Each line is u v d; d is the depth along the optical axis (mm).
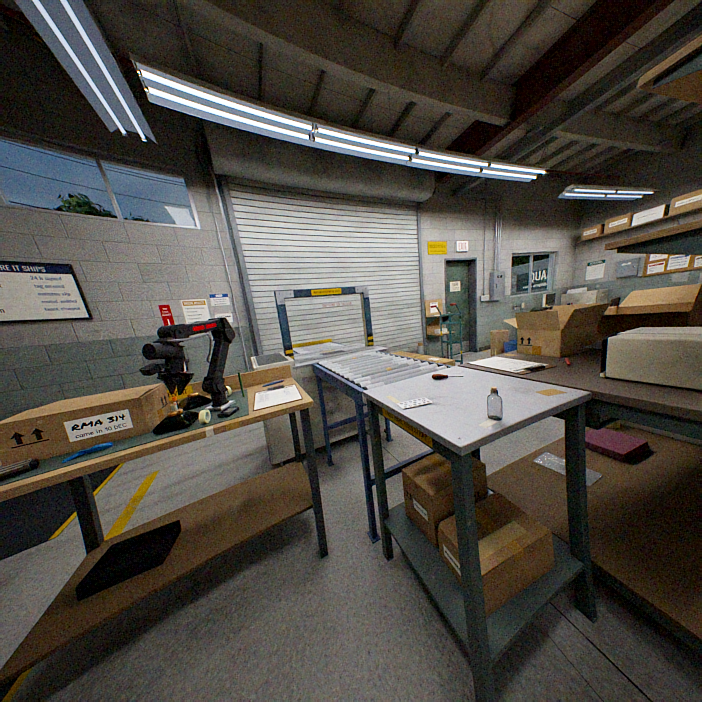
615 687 907
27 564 1634
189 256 3045
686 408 752
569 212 6413
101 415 952
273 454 1924
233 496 1455
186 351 3130
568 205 6354
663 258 5662
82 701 1036
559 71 3063
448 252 4881
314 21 2299
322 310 3777
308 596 1159
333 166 3292
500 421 739
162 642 1120
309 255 3598
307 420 1180
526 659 946
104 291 2783
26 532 1882
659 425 807
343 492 1715
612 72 3577
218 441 2701
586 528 983
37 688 1105
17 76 2509
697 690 919
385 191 3779
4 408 2629
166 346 954
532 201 5774
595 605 1042
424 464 1215
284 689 936
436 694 888
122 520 1801
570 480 964
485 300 5453
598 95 3045
